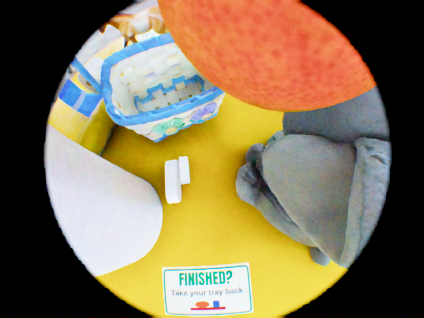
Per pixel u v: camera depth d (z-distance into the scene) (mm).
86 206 94
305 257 208
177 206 242
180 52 266
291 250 213
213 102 227
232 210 238
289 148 104
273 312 178
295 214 124
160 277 202
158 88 302
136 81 268
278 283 196
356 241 61
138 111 288
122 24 276
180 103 185
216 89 196
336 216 94
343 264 72
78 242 82
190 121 254
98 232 103
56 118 323
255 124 298
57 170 76
